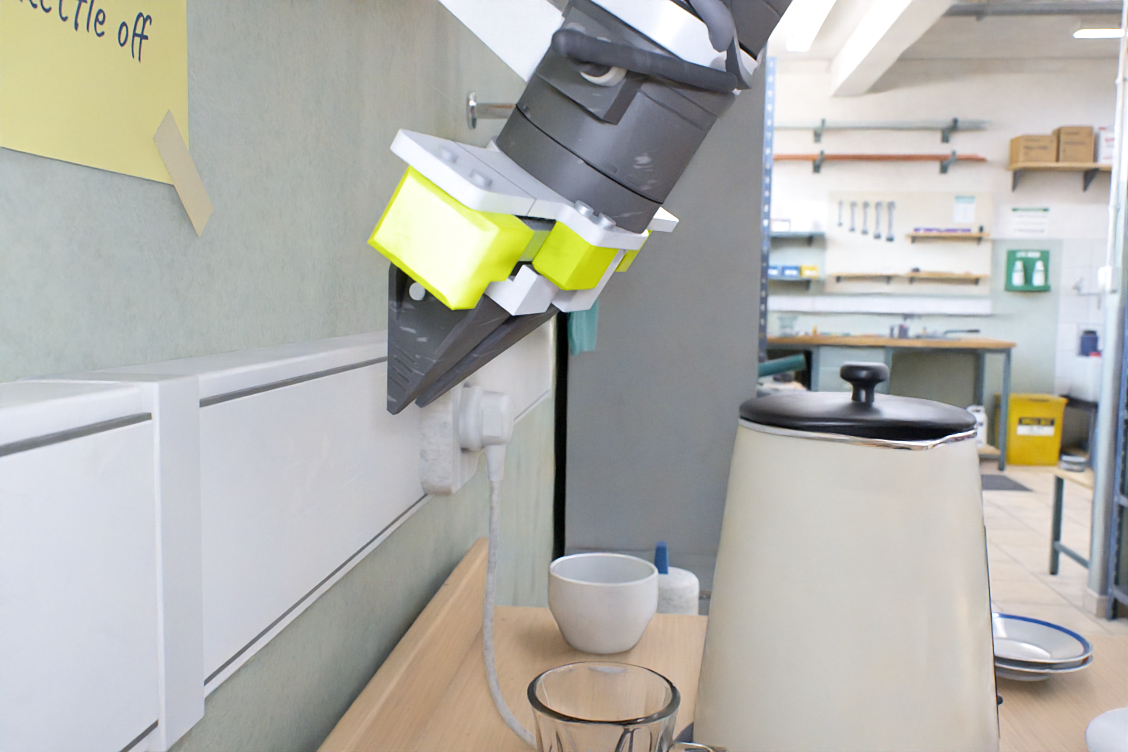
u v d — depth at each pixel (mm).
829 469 449
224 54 377
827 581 447
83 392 234
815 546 451
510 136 284
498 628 789
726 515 504
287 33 438
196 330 359
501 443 565
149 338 327
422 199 229
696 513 1540
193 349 358
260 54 410
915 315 7070
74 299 285
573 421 1548
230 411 300
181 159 339
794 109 7037
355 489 424
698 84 254
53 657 215
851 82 6499
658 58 239
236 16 386
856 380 479
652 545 1552
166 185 335
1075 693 678
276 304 433
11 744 201
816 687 448
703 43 260
